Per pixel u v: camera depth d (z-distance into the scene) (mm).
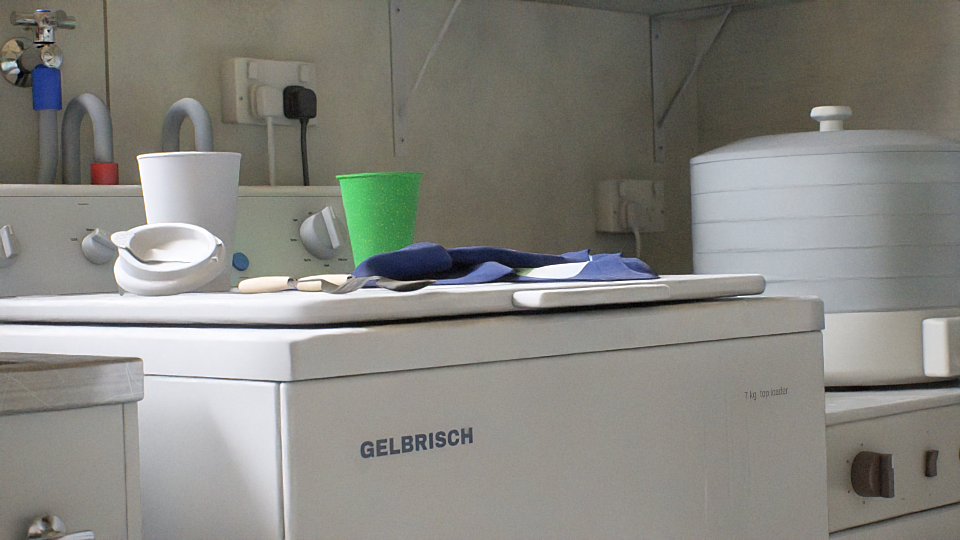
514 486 1226
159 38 1837
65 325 1365
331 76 2005
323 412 1103
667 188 2439
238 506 1125
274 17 1947
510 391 1225
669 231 2440
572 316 1277
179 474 1173
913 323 1818
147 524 1203
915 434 1706
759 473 1432
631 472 1317
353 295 1177
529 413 1238
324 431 1103
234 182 1475
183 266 1359
